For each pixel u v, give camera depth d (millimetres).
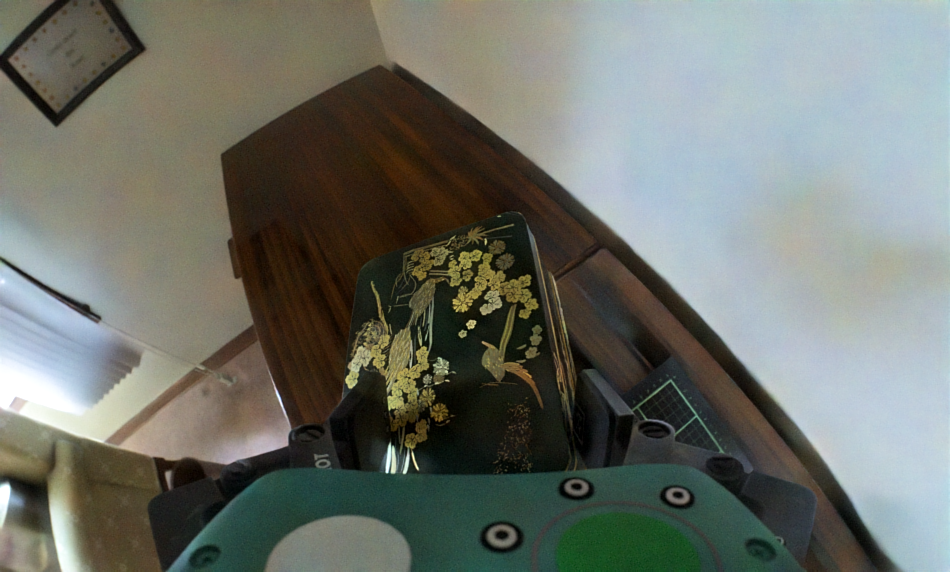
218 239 841
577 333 378
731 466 67
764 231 244
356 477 59
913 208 117
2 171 292
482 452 113
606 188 414
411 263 177
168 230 711
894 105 102
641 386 338
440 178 514
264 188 559
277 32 572
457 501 52
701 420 311
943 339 116
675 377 338
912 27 68
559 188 509
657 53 236
